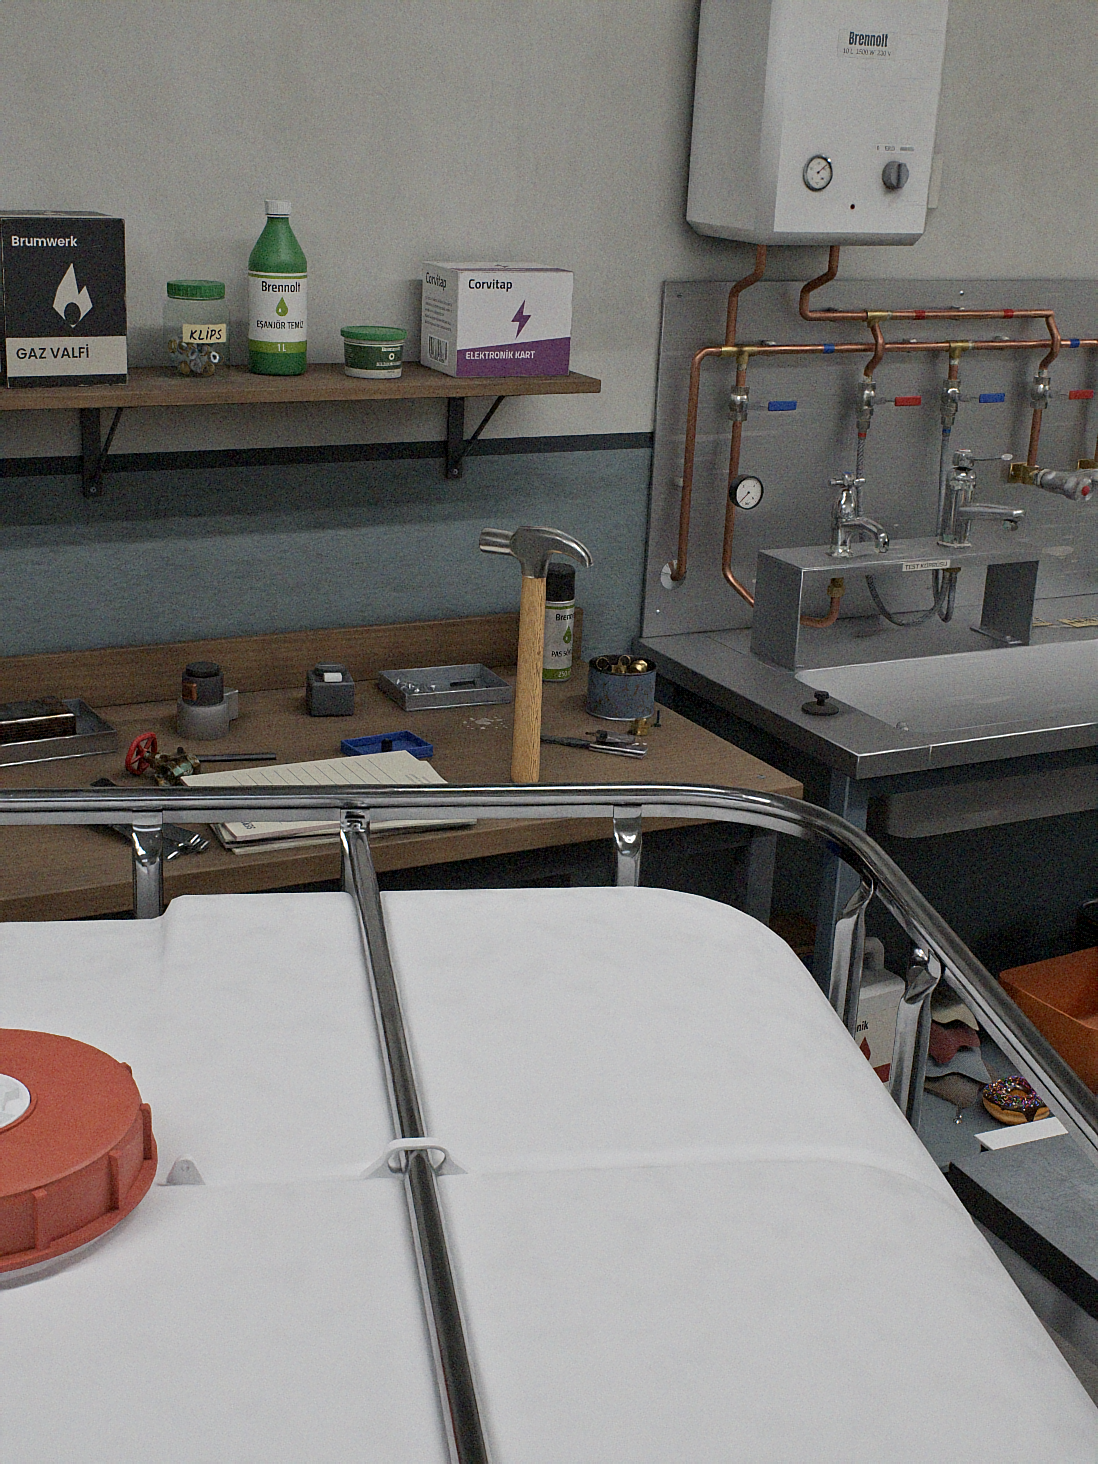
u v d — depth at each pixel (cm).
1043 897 367.8
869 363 306.5
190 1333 91.2
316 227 262.6
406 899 141.3
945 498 304.3
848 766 258.7
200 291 243.0
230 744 254.7
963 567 332.8
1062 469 336.5
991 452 328.0
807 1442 85.9
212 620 272.7
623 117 278.8
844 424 312.1
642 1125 111.5
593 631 302.8
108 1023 120.4
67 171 245.4
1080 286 326.1
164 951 131.4
